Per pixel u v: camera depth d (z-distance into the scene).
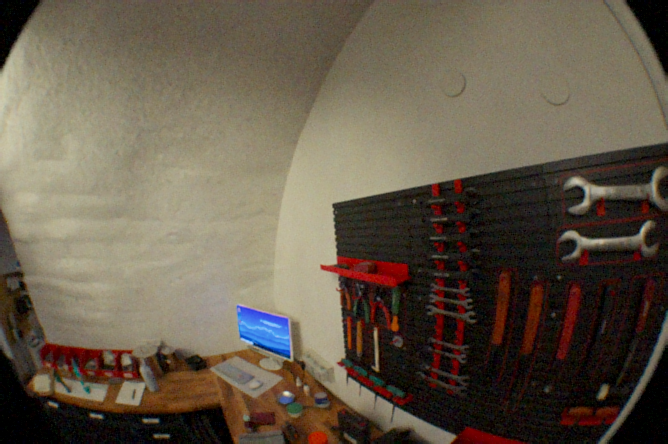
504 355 0.411
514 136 0.428
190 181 1.185
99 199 0.877
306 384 1.162
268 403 1.053
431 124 0.637
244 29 0.737
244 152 1.265
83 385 0.518
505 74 0.409
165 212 1.203
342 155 1.027
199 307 1.557
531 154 0.395
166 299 1.377
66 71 0.347
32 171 0.431
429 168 0.661
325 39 0.907
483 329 0.474
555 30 0.236
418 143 0.687
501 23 0.363
